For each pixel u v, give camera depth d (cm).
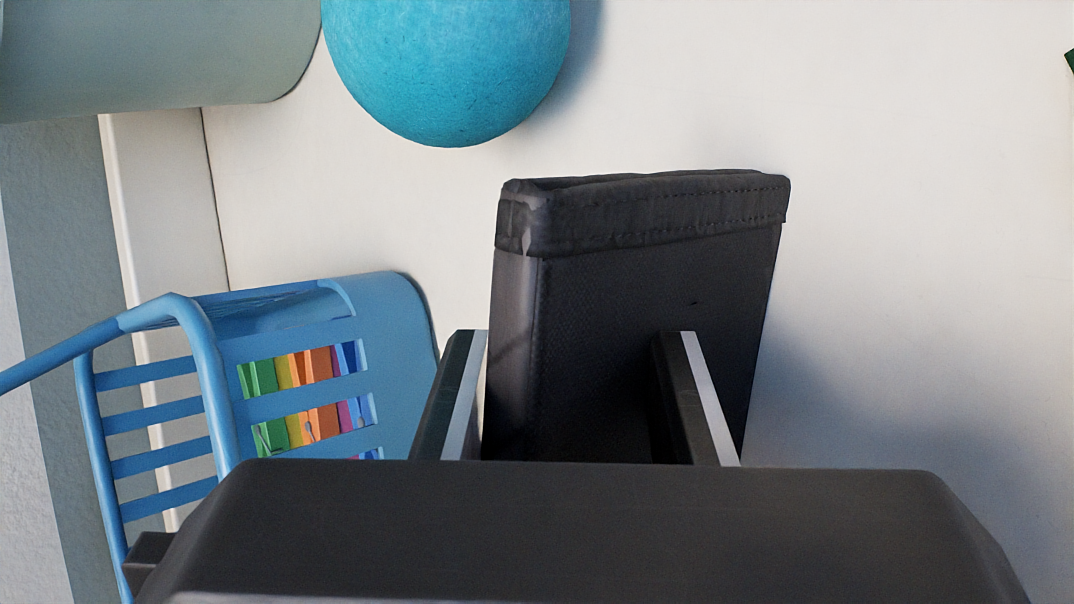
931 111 16.8
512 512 9.3
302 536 9.1
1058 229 15.4
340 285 28.1
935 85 16.7
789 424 20.2
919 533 8.9
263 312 37.8
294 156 35.4
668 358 14.9
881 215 17.9
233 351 24.2
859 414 18.9
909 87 17.1
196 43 28.8
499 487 9.7
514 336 13.6
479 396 14.5
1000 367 16.5
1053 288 15.6
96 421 33.3
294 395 25.5
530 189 13.0
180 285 39.8
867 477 9.7
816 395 19.6
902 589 8.2
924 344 17.6
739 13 19.6
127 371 34.7
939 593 8.1
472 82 19.5
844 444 19.3
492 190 26.7
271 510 9.5
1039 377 16.0
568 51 23.6
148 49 27.6
